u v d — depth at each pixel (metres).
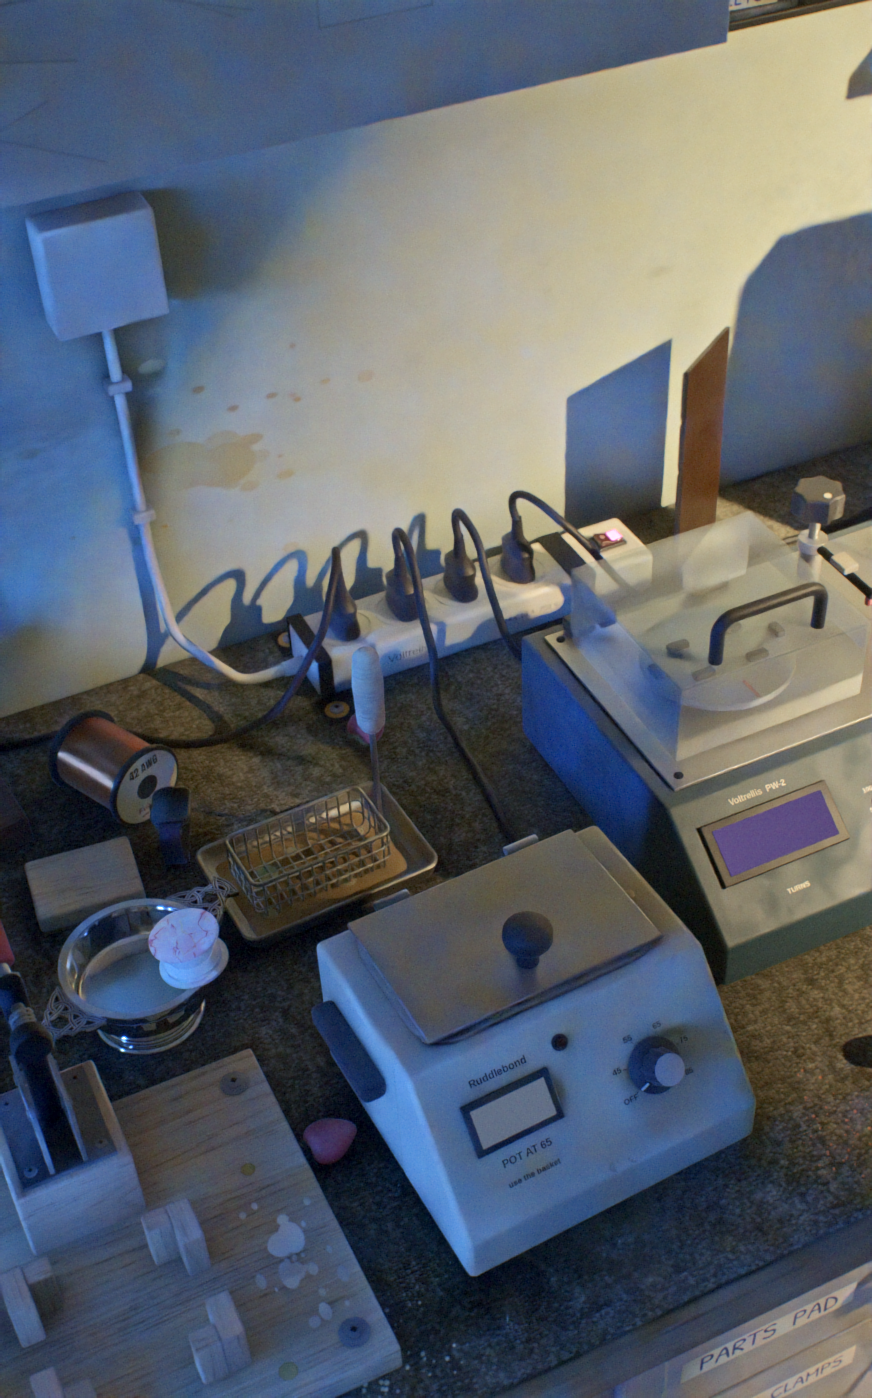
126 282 1.027
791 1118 0.941
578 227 1.182
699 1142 0.901
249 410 1.154
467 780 1.148
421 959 0.889
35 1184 0.845
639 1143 0.882
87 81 0.660
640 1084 0.880
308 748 1.177
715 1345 0.991
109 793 1.099
